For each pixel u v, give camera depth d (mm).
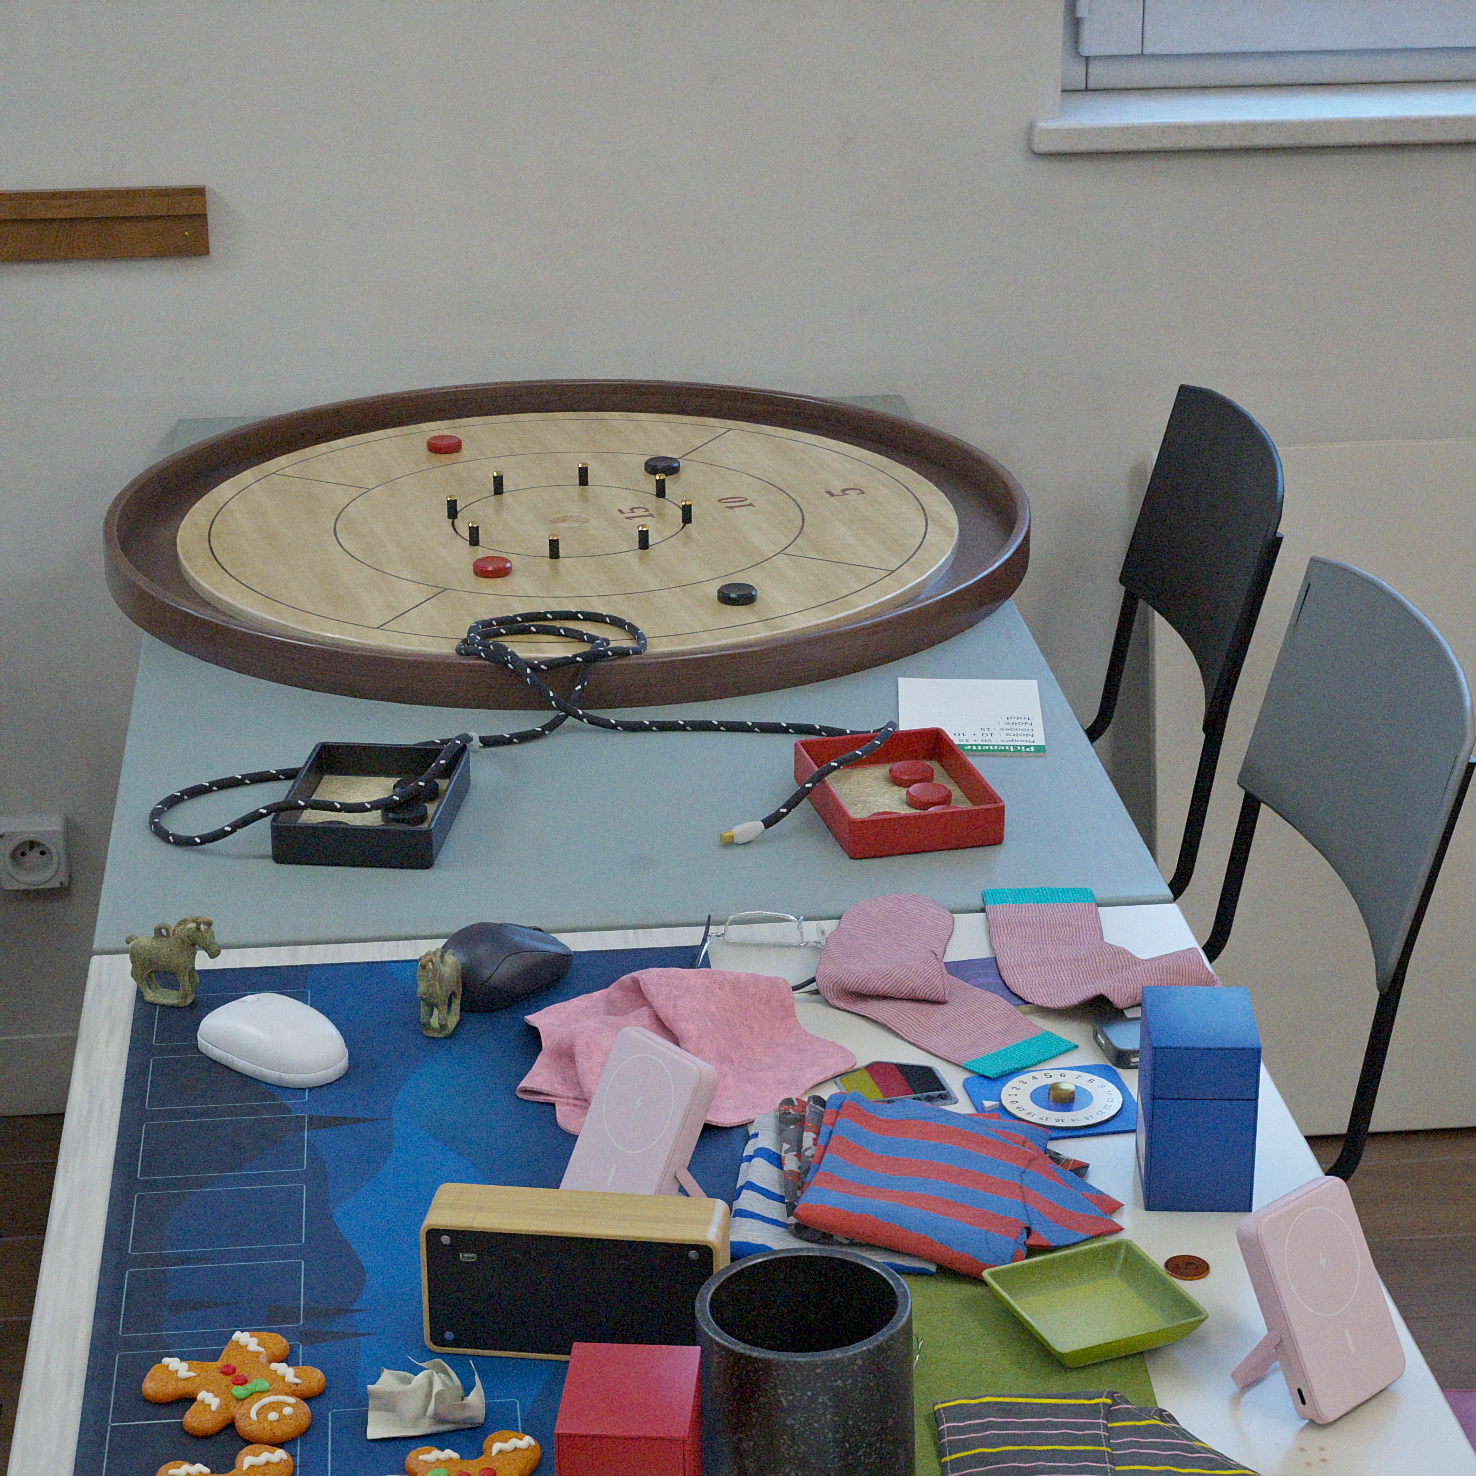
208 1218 1859
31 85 3173
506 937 2098
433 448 3101
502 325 3303
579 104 3233
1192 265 3354
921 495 2981
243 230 3243
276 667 2619
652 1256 1695
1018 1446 1632
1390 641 2607
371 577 2784
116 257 3240
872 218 3303
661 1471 1491
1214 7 3367
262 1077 2005
